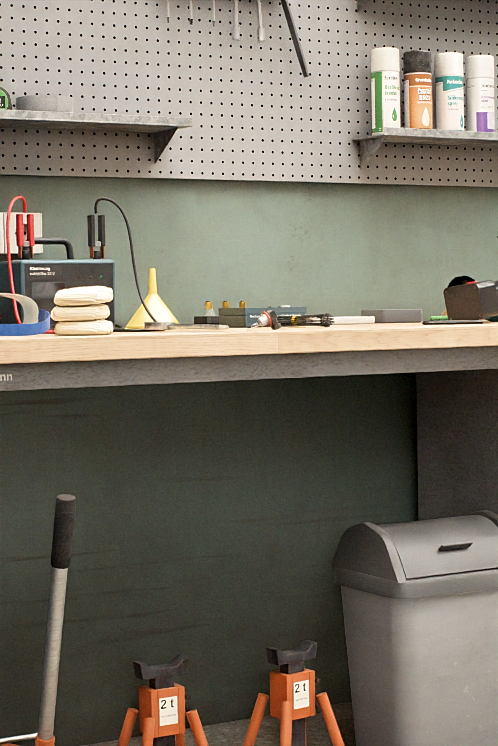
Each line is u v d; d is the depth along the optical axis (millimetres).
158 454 3456
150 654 3459
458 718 3116
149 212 3431
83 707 3384
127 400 3417
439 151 3775
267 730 3479
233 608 3558
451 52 3673
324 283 3654
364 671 3161
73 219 3344
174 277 3464
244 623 3573
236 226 3537
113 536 3408
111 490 3403
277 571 3612
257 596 3587
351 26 3645
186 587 3498
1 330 2718
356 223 3693
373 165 3684
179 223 3467
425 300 3794
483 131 3721
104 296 2645
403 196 3756
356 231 3693
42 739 2656
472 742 3139
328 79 3618
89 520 3380
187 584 3499
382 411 3742
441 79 3681
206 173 3471
